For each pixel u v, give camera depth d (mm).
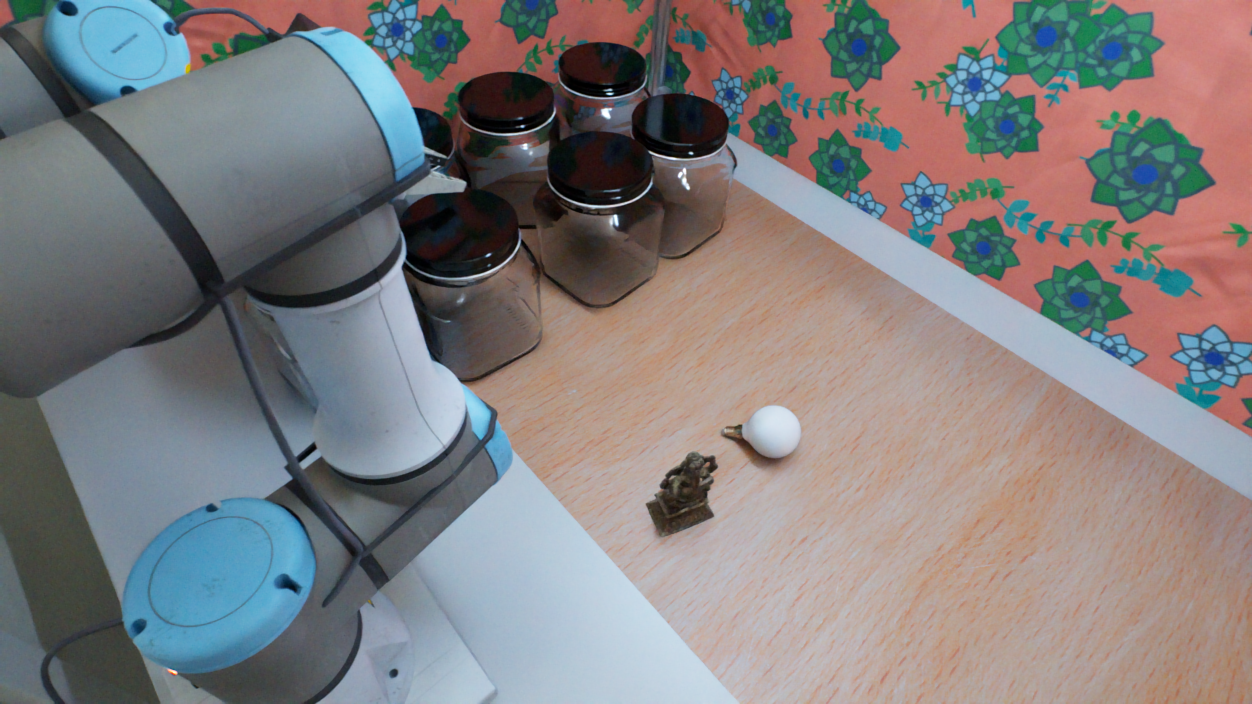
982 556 607
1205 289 675
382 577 406
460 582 572
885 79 821
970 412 714
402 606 542
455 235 622
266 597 342
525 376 721
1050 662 549
